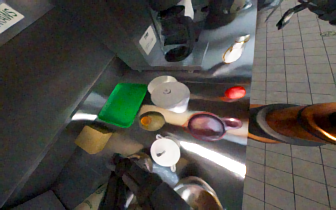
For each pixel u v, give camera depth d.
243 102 0.289
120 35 0.291
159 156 0.251
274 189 0.720
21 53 0.255
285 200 0.682
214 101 0.319
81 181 0.345
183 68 0.401
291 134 0.346
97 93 0.449
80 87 0.404
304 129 0.289
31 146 0.319
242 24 0.433
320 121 0.264
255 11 0.444
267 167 0.781
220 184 0.226
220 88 0.332
